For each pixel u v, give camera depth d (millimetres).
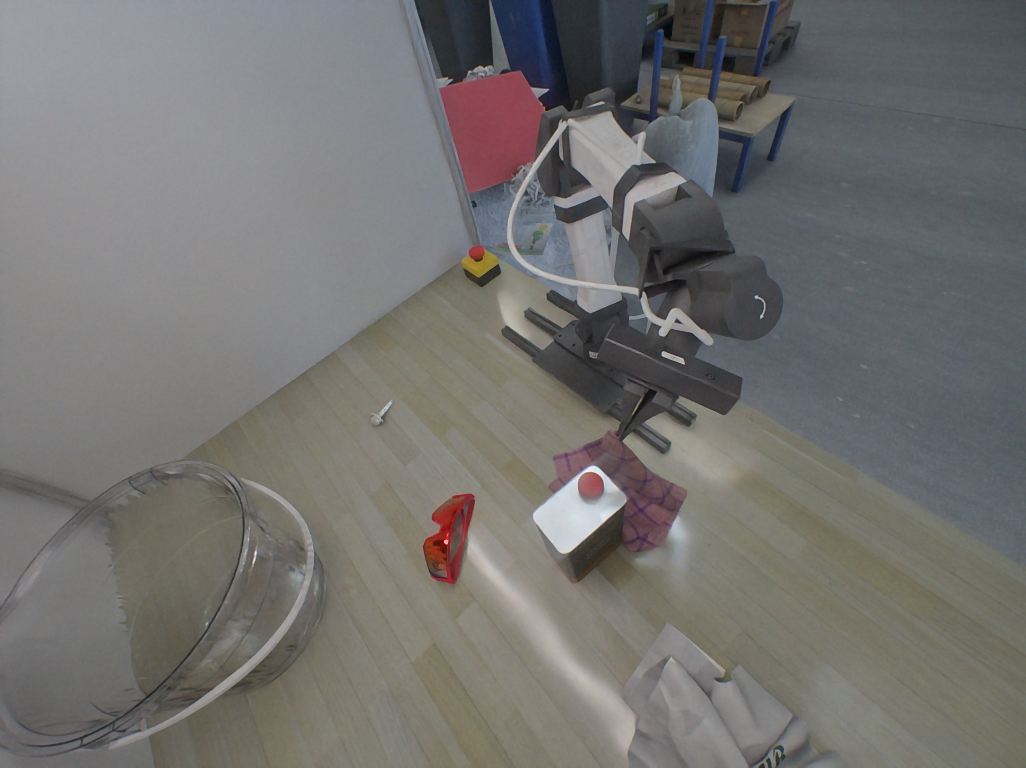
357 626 674
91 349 728
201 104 651
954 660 524
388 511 776
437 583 688
